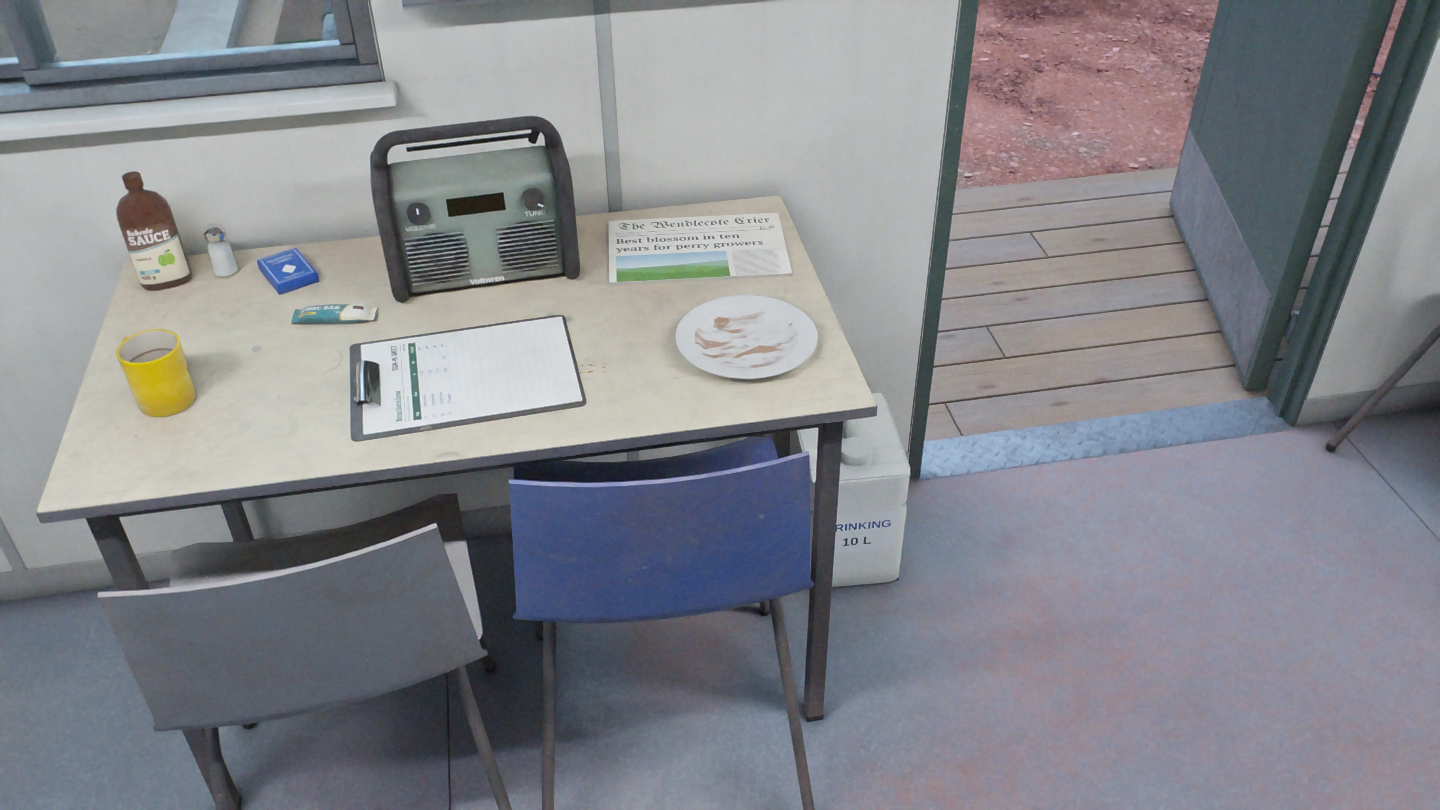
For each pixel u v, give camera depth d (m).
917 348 2.466
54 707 2.230
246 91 1.906
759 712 2.206
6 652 2.331
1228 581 2.441
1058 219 3.538
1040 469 2.704
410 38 1.899
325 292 1.941
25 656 2.323
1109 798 2.063
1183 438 2.776
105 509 1.575
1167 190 3.664
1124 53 4.451
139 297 1.935
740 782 2.094
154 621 1.404
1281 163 2.732
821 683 2.127
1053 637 2.334
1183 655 2.297
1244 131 2.974
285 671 1.535
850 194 2.217
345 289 1.947
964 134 3.963
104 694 2.252
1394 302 2.632
